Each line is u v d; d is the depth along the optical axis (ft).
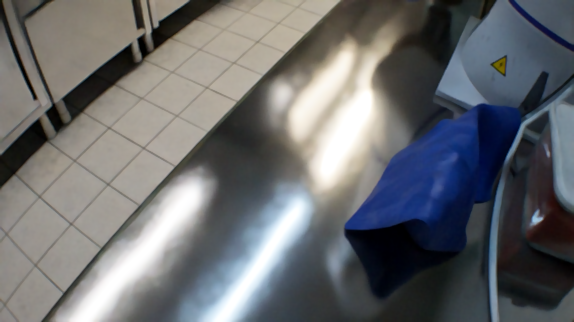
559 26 1.090
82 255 4.002
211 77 5.809
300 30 6.647
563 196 0.875
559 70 1.193
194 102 5.478
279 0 7.242
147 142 5.008
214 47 6.258
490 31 1.396
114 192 4.523
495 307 0.955
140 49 6.187
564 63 1.167
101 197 4.469
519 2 1.200
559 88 1.200
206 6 7.029
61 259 3.946
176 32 6.505
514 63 1.302
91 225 4.235
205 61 6.033
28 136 4.982
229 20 6.755
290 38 6.488
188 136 5.097
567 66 1.168
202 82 5.735
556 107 1.072
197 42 6.329
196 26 6.615
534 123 1.336
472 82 1.495
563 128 1.020
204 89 5.647
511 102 1.352
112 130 5.109
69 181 4.575
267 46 6.324
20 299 3.585
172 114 5.324
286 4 7.162
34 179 4.556
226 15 6.853
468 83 1.500
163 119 5.261
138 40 6.340
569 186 0.887
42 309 3.564
